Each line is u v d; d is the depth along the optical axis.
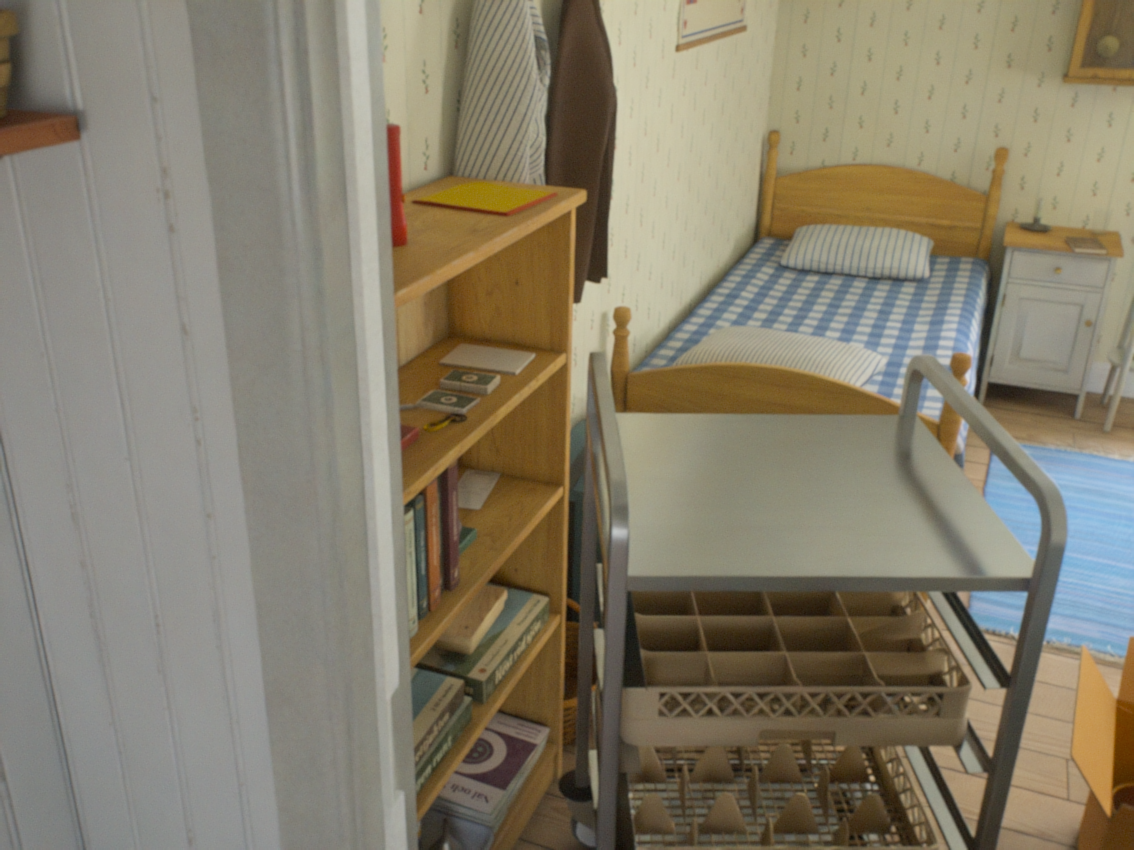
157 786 1.358
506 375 1.964
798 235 4.570
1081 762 1.957
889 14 4.449
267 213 0.965
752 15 4.196
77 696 1.351
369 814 1.255
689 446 1.778
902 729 1.583
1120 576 3.329
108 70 0.987
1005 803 1.555
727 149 4.187
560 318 2.055
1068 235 4.348
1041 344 4.373
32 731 1.343
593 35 2.413
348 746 1.196
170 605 1.226
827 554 1.475
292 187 0.942
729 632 1.748
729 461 1.730
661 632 1.745
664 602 1.834
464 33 2.070
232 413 1.086
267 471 1.077
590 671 2.117
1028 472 1.441
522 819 2.334
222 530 1.151
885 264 4.275
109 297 1.090
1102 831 1.976
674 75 3.378
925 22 4.412
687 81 3.523
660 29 3.172
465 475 2.222
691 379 3.116
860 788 1.917
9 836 1.338
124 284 1.075
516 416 2.172
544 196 1.894
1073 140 4.376
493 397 1.870
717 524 1.545
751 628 1.746
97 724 1.357
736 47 4.048
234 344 1.029
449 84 2.048
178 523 1.172
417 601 1.742
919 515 1.580
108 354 1.118
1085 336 4.301
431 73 1.978
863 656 1.658
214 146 0.955
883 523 1.556
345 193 0.993
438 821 2.229
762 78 4.548
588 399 1.886
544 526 2.247
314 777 1.223
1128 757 2.286
